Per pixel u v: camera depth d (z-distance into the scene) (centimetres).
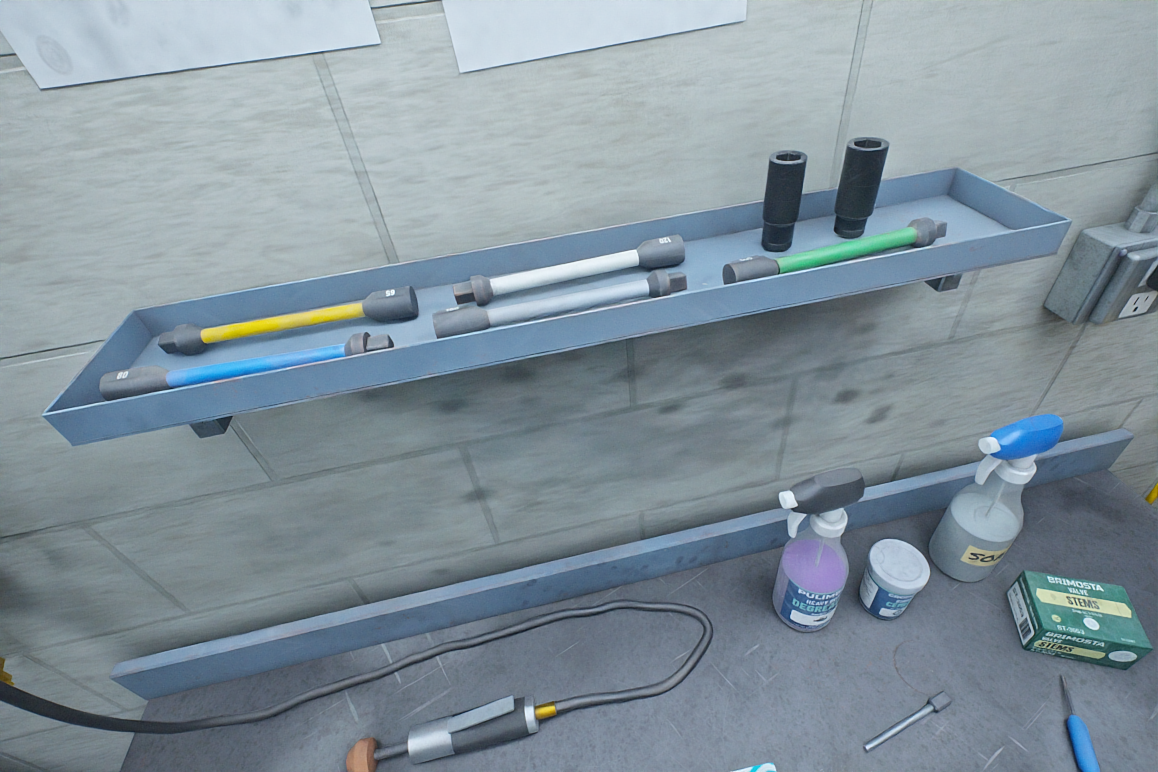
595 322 39.0
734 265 41.8
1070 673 66.8
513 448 63.6
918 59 44.9
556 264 49.7
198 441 54.1
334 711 70.9
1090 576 75.6
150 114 36.8
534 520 72.9
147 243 41.8
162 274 43.4
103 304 44.0
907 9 42.3
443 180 43.3
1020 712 64.1
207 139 38.3
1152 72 50.0
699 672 70.6
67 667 72.4
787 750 63.3
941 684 67.1
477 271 48.6
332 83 37.8
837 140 47.9
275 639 71.1
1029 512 83.9
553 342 39.4
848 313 61.0
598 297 41.7
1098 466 87.3
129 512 58.0
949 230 48.2
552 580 75.7
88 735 83.9
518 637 76.2
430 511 67.6
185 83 36.1
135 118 36.8
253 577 68.6
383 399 55.5
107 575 63.2
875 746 62.4
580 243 48.9
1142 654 63.6
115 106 36.1
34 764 86.0
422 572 75.1
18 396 47.4
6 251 40.2
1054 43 46.4
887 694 66.8
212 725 66.6
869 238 44.1
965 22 43.8
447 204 44.5
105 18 33.3
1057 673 66.9
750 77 43.1
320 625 71.7
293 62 36.6
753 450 73.1
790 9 40.7
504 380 57.1
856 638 72.1
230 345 44.3
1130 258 56.9
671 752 64.2
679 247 45.9
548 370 57.5
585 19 38.3
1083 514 82.9
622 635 75.1
